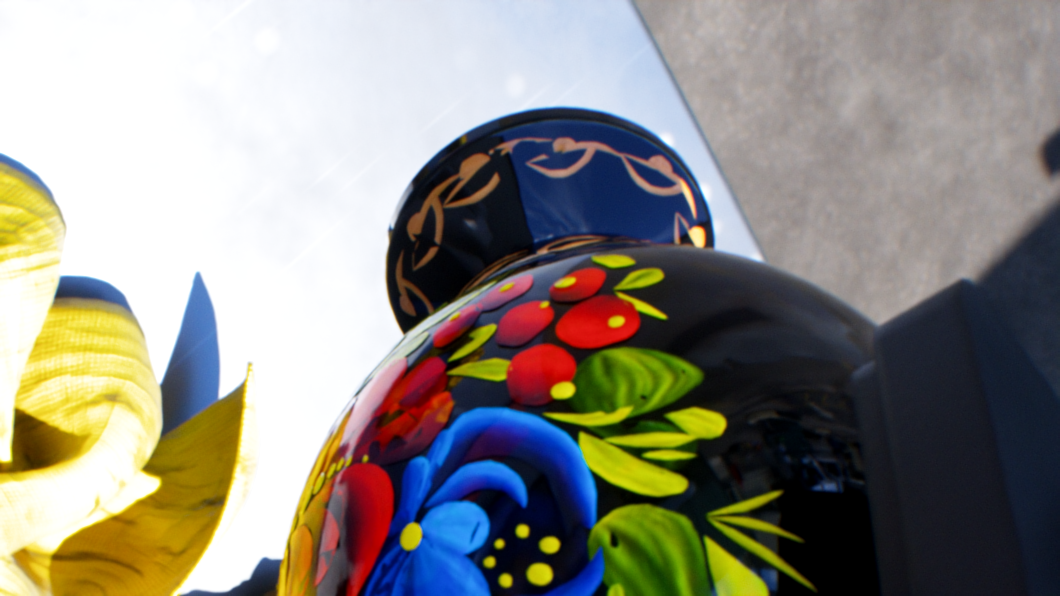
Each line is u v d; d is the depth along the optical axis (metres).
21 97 0.311
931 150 1.426
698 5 1.264
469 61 0.348
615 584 0.082
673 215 0.136
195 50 0.322
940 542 0.065
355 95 0.340
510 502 0.086
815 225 1.404
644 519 0.083
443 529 0.088
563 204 0.132
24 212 0.307
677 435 0.085
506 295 0.099
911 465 0.069
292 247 0.349
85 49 0.313
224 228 0.341
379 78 0.341
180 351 0.348
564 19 0.353
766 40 1.304
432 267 0.138
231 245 0.343
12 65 0.308
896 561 0.069
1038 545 0.064
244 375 0.357
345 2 0.331
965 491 0.066
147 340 0.344
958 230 1.479
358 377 0.369
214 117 0.330
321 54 0.333
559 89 0.360
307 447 0.370
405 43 0.340
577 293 0.096
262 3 0.324
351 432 0.101
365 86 0.340
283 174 0.341
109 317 0.325
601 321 0.092
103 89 0.317
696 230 0.138
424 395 0.096
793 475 0.083
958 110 1.421
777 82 1.326
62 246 0.314
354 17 0.333
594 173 0.132
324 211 0.348
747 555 0.081
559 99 0.361
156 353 0.346
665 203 0.135
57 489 0.315
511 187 0.133
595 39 0.358
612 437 0.086
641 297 0.094
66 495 0.317
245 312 0.351
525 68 0.354
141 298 0.339
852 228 1.423
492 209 0.133
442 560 0.087
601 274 0.097
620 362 0.089
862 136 1.386
